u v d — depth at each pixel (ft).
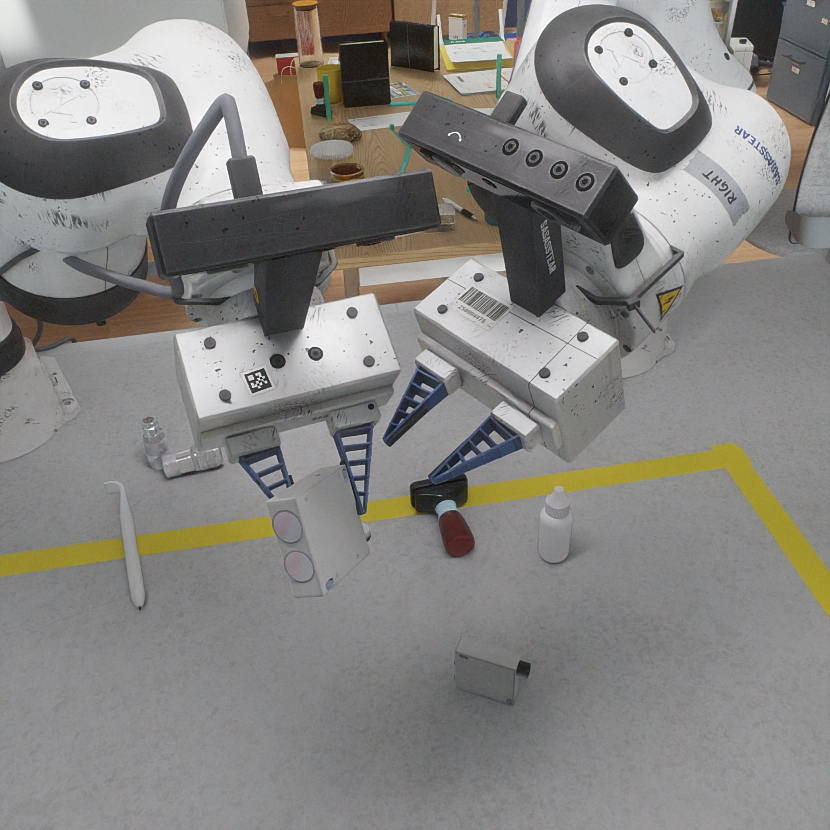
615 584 2.586
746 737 2.156
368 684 2.331
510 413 1.441
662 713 2.223
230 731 2.228
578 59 1.466
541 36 1.529
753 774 2.075
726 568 2.620
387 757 2.152
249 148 1.502
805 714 2.202
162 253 1.048
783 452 3.054
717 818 1.990
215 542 2.794
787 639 2.396
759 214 1.605
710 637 2.413
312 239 1.118
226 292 1.455
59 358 3.755
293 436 3.238
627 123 1.468
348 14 18.198
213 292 1.468
